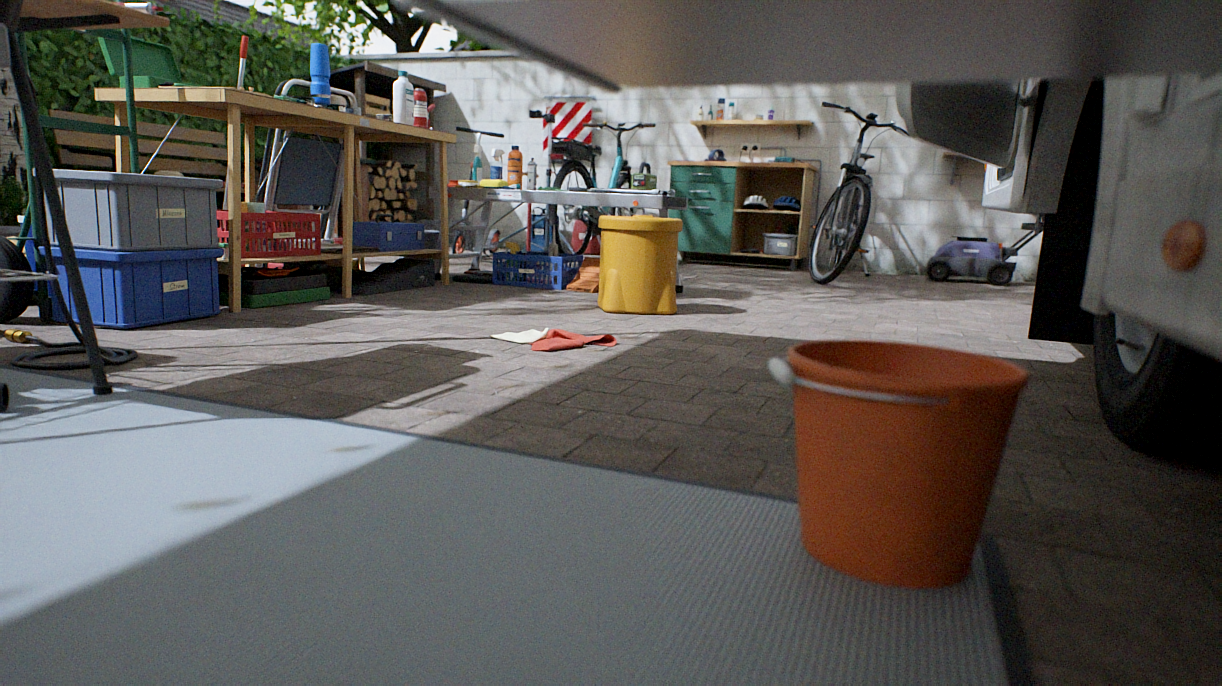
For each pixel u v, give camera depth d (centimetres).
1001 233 602.4
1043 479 133.5
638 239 312.5
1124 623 86.2
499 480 119.4
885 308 382.3
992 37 54.6
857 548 91.3
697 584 88.9
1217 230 75.3
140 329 235.3
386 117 359.8
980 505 90.1
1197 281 78.8
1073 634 83.2
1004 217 600.1
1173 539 110.4
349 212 325.2
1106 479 135.1
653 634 78.2
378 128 333.5
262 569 88.3
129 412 147.5
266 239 299.5
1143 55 58.9
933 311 377.8
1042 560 101.1
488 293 370.4
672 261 321.5
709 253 637.1
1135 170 109.5
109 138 507.8
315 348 217.9
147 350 205.3
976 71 66.7
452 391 175.4
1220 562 103.6
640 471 126.4
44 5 161.6
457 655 73.1
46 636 74.3
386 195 724.3
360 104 661.5
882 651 77.2
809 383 89.7
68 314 173.7
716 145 672.5
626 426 153.4
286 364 195.8
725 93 663.6
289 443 133.0
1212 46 55.6
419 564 90.9
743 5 48.5
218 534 96.8
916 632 81.2
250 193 342.9
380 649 73.5
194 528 98.3
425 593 84.3
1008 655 77.9
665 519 107.2
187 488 111.3
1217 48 56.2
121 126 259.8
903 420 85.0
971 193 606.0
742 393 186.2
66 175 226.0
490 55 735.2
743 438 148.8
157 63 305.6
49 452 124.2
